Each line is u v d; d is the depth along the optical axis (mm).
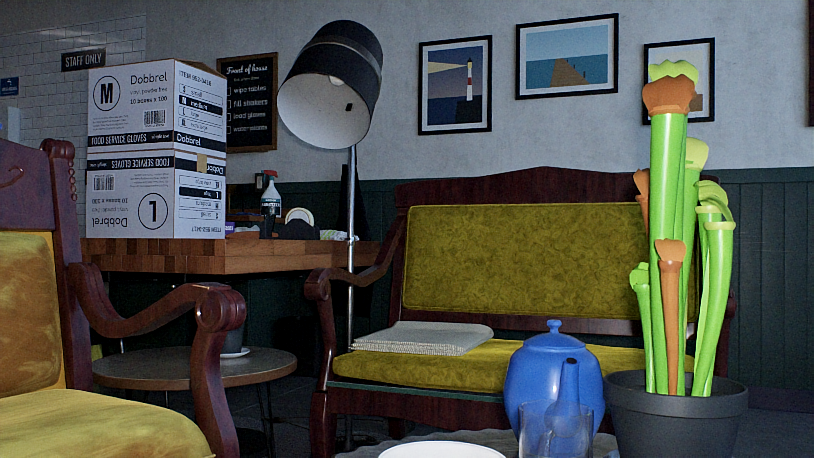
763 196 3117
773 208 3101
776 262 3093
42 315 1510
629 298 2169
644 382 817
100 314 1506
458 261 2402
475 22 3645
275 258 1990
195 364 1330
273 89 4093
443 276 2409
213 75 2180
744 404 694
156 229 2029
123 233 2075
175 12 4403
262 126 4127
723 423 683
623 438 730
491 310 2341
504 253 2346
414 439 915
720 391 774
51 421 1136
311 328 3728
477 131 3613
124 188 2076
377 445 883
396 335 2126
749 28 3150
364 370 1906
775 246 3095
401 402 1869
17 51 4936
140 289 3934
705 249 759
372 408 1901
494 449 874
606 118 3383
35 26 4873
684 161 729
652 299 709
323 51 2041
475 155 3633
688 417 673
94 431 1140
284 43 4091
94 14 4664
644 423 700
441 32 3717
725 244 706
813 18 3029
